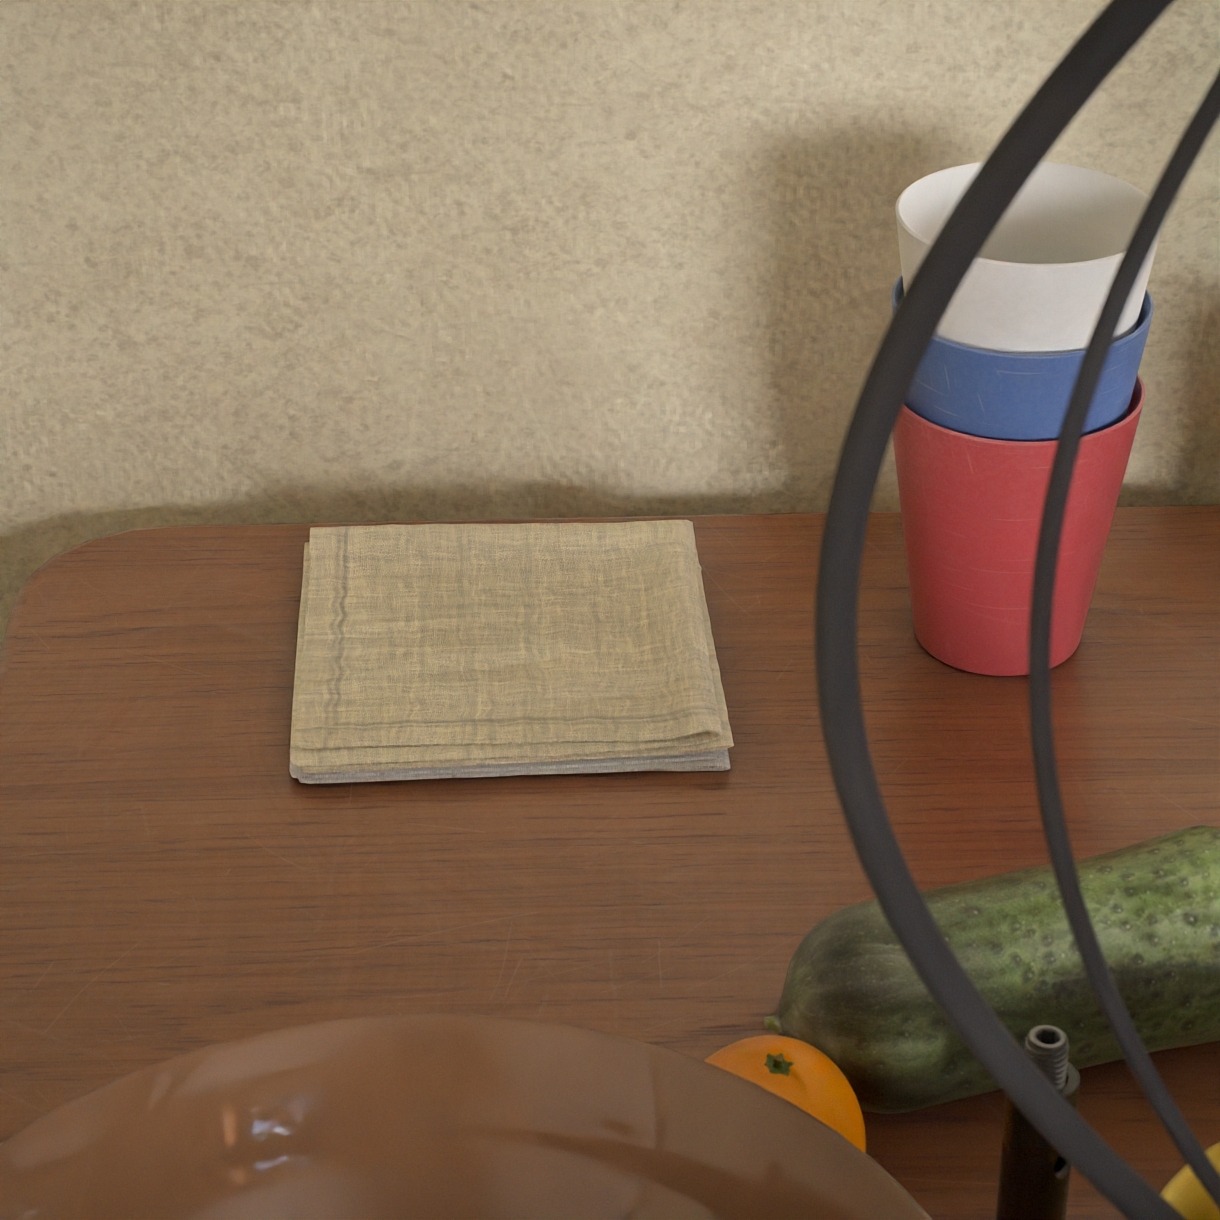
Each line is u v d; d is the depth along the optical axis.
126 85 0.964
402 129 0.975
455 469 1.044
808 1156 0.630
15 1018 0.781
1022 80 0.972
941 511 0.891
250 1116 0.657
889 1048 0.719
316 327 1.013
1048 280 0.836
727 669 0.928
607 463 1.044
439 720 0.889
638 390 1.029
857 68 0.968
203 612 0.962
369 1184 0.664
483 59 0.963
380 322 1.012
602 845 0.847
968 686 0.919
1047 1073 0.634
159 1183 0.649
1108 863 0.752
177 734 0.899
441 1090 0.663
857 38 0.962
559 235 0.997
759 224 0.997
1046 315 0.843
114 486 1.044
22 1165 0.627
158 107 0.969
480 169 0.983
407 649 0.924
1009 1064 0.435
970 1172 0.726
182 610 0.963
